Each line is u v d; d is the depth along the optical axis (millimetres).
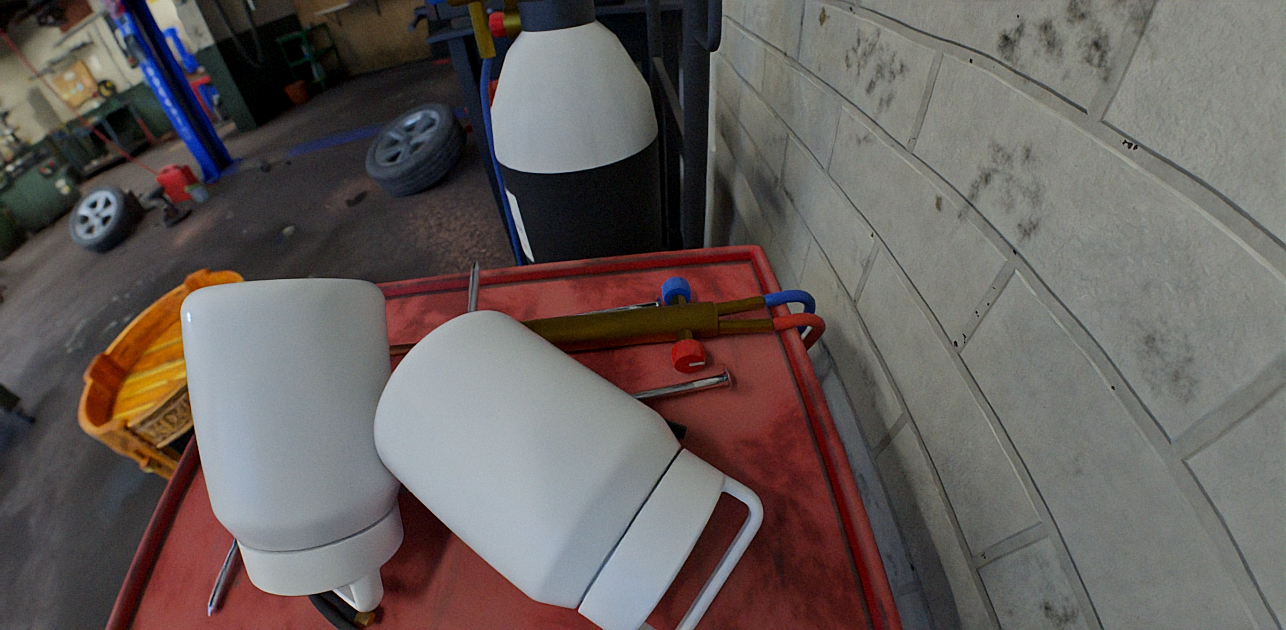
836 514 214
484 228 1835
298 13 4368
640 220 504
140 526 865
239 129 3924
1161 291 102
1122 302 119
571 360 191
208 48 3182
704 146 394
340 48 4851
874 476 334
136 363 1116
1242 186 69
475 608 189
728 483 169
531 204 461
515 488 140
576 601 142
